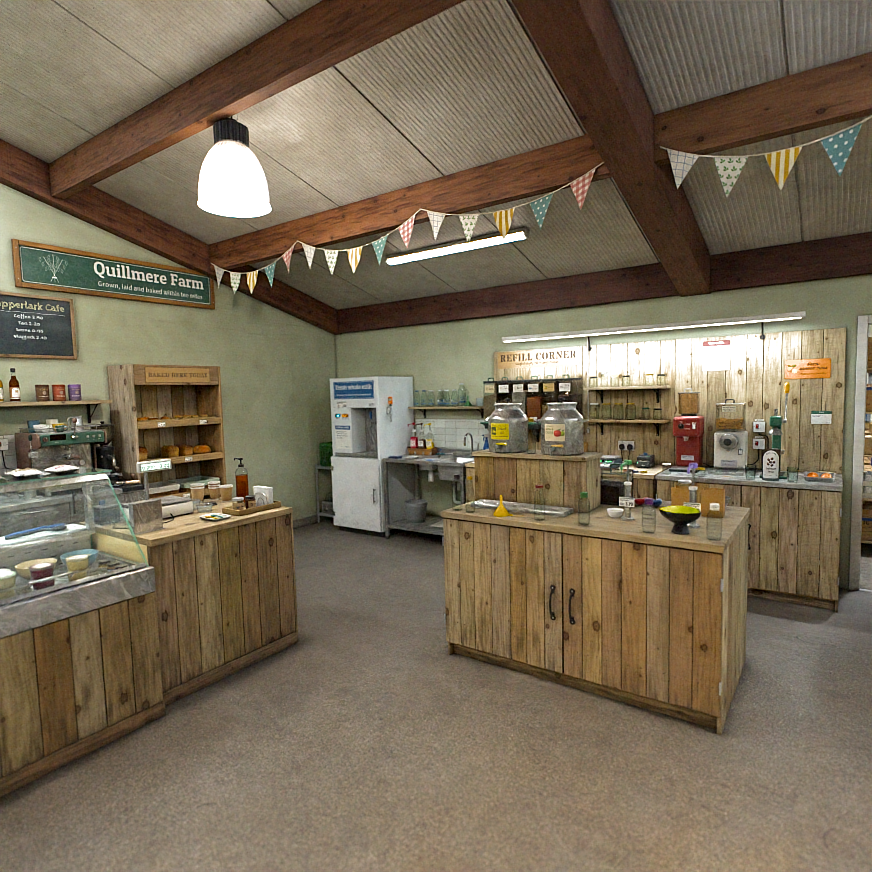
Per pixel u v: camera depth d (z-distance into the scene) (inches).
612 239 184.29
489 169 152.61
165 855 79.38
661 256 168.93
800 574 160.19
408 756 99.60
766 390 182.07
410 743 103.28
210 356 233.87
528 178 146.41
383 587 186.63
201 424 213.21
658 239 159.57
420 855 78.24
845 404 171.24
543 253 199.56
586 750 99.98
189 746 104.09
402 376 268.20
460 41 114.55
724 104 119.80
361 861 77.49
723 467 183.43
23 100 150.42
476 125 138.54
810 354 174.54
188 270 223.72
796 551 160.30
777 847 78.03
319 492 285.32
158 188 187.50
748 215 161.87
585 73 104.75
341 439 259.61
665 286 195.31
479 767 96.20
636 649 110.09
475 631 131.76
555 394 223.63
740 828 81.53
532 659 123.50
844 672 124.47
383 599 175.77
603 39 100.44
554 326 222.57
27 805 89.93
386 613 164.53
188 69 131.66
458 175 158.26
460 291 242.62
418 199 166.66
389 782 93.07
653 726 106.52
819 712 109.65
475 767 96.23
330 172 166.13
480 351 242.70
